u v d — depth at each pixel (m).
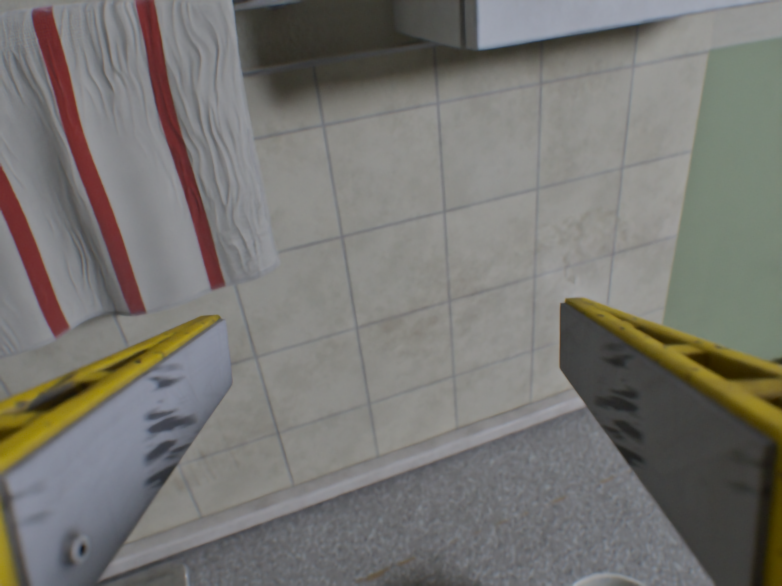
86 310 0.407
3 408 0.060
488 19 0.329
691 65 0.554
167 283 0.405
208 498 0.599
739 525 0.050
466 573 0.545
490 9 0.326
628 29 0.512
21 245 0.361
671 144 0.592
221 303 0.500
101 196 0.359
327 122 0.458
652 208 0.625
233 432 0.570
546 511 0.594
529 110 0.516
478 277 0.586
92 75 0.337
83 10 0.321
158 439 0.075
